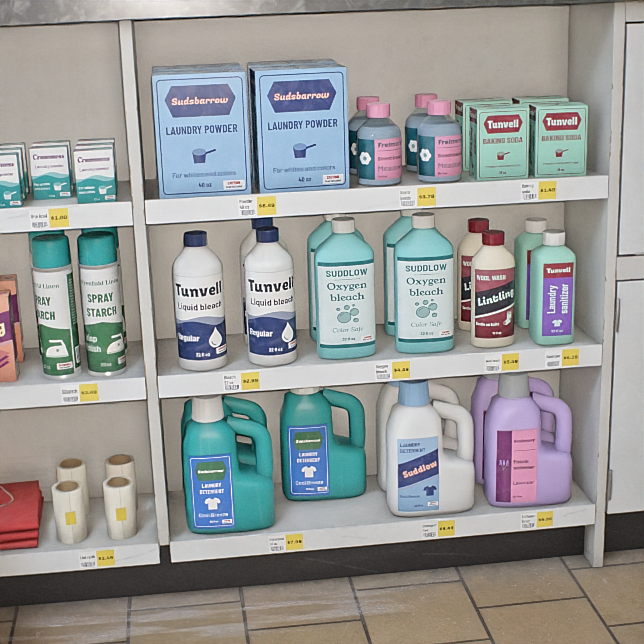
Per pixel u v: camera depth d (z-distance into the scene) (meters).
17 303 2.103
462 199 2.002
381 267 2.255
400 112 2.176
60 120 2.103
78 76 2.085
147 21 2.074
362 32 2.126
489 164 2.029
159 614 2.129
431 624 2.070
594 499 2.207
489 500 2.217
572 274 2.094
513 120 2.014
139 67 2.094
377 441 2.288
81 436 2.275
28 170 2.120
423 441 2.141
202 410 2.090
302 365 2.069
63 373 2.031
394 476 2.167
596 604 2.113
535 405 2.170
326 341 2.082
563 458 2.192
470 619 2.081
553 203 2.263
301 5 1.863
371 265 2.056
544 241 2.102
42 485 2.293
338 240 2.040
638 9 1.949
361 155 2.003
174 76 1.912
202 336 2.033
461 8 2.136
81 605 2.166
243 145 1.956
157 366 2.088
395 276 2.084
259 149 1.959
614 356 2.122
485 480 2.229
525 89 2.193
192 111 1.931
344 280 2.049
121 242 2.178
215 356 2.051
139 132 1.938
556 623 2.058
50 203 1.965
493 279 2.086
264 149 1.960
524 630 2.041
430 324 2.091
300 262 2.232
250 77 1.983
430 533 2.173
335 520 2.187
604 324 2.101
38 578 2.158
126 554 2.108
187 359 2.051
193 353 2.043
